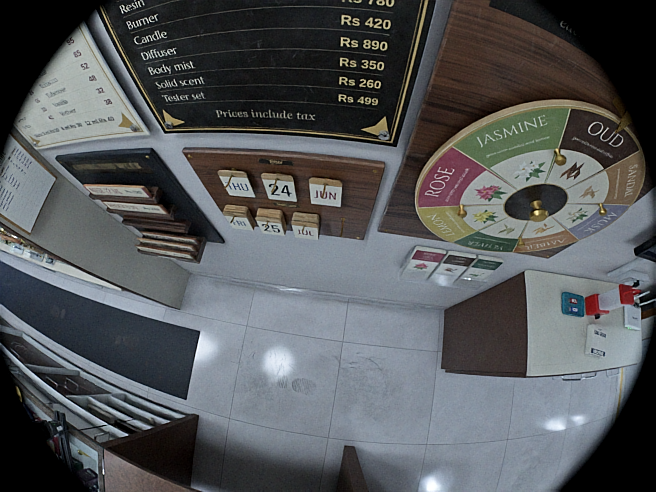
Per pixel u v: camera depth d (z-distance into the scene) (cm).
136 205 74.9
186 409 143.7
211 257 132.9
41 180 58.8
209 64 32.7
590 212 43.6
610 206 39.4
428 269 93.6
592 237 58.5
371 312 166.9
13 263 180.9
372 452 135.0
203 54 30.9
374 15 24.1
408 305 166.0
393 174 55.0
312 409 145.6
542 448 125.1
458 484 122.8
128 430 97.7
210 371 153.4
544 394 140.7
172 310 167.5
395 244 87.0
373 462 132.5
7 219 47.1
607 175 32.7
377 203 66.4
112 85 34.9
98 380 136.9
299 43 29.1
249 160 54.8
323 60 31.3
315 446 137.1
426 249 83.8
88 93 35.7
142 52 29.4
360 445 136.9
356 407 145.8
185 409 143.7
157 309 167.6
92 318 163.4
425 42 26.2
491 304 110.7
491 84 29.3
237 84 36.3
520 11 18.0
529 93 28.3
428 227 64.8
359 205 65.7
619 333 74.9
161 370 152.1
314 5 23.8
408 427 140.1
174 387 148.4
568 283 84.7
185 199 74.7
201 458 131.9
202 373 152.8
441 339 159.5
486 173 42.9
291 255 111.7
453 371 135.2
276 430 140.7
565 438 124.9
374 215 72.1
